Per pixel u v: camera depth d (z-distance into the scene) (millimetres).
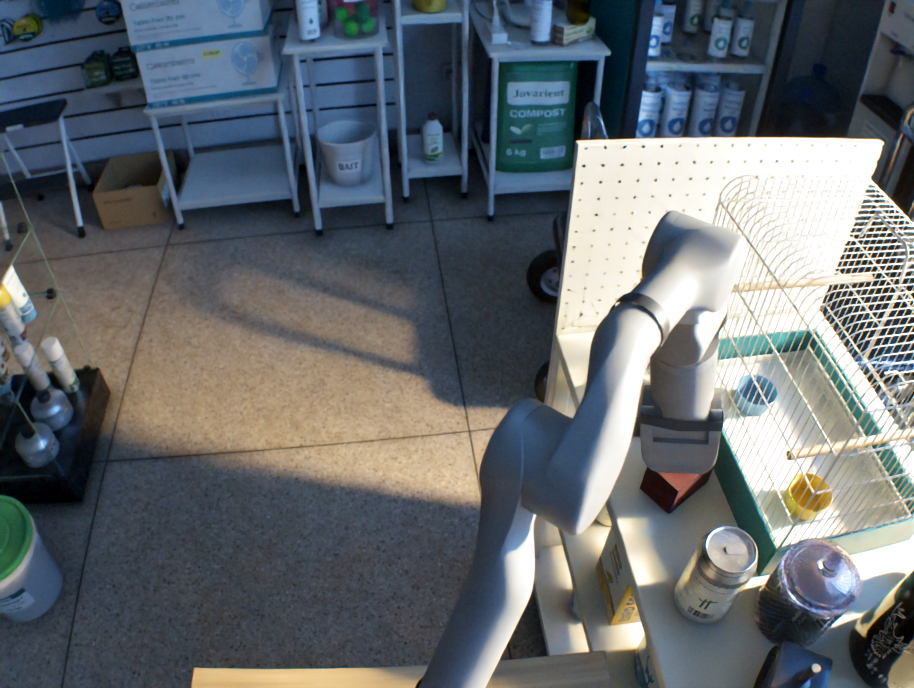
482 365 2043
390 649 1421
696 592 678
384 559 1583
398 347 2098
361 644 1428
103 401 1875
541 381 1811
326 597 1509
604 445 405
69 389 1781
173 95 2202
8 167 2713
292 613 1477
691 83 2675
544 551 1500
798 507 787
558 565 1474
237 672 706
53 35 2372
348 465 1781
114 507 1664
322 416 1900
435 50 2704
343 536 1627
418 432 1862
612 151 854
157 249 2476
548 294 2202
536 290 2193
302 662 1393
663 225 538
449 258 2418
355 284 2315
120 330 2153
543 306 2234
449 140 2762
